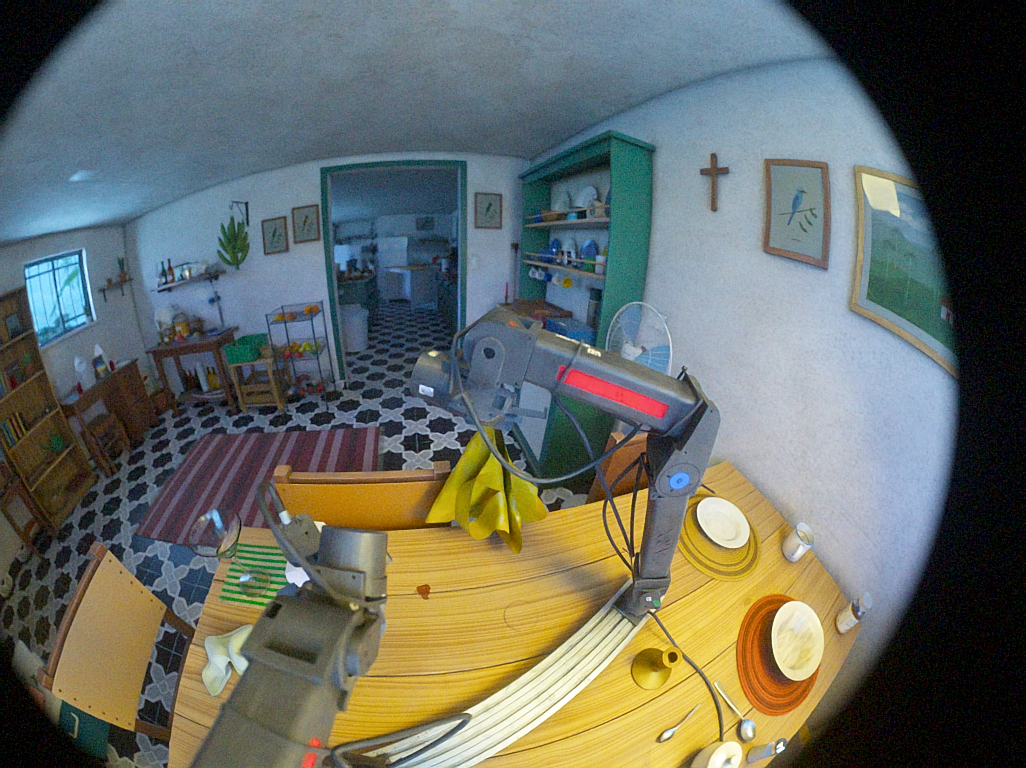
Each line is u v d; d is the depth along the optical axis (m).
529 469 1.905
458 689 0.330
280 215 2.149
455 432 2.307
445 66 0.811
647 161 0.929
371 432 2.297
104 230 1.482
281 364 2.772
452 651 0.397
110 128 0.404
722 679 0.207
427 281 5.850
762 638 0.229
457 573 0.550
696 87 0.496
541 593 0.494
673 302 1.044
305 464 1.931
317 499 0.648
